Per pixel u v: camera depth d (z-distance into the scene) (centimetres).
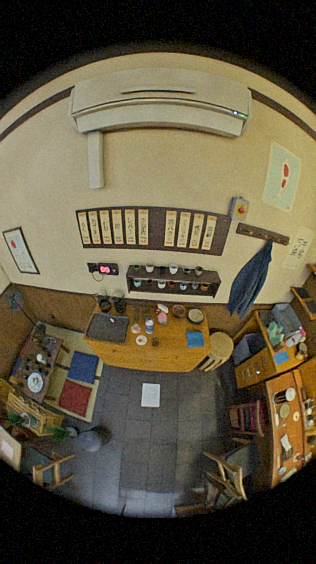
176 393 133.4
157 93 22.5
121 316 120.4
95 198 72.7
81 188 67.8
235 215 69.0
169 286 106.1
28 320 167.6
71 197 71.1
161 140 50.4
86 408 105.0
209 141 47.9
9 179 51.2
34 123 28.1
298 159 37.0
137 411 114.0
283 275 100.0
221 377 145.7
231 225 79.0
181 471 50.3
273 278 103.4
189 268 103.7
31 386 85.6
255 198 64.7
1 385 71.7
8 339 116.8
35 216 77.1
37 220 79.5
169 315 127.4
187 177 63.5
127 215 78.0
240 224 76.0
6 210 68.5
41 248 96.8
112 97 22.7
